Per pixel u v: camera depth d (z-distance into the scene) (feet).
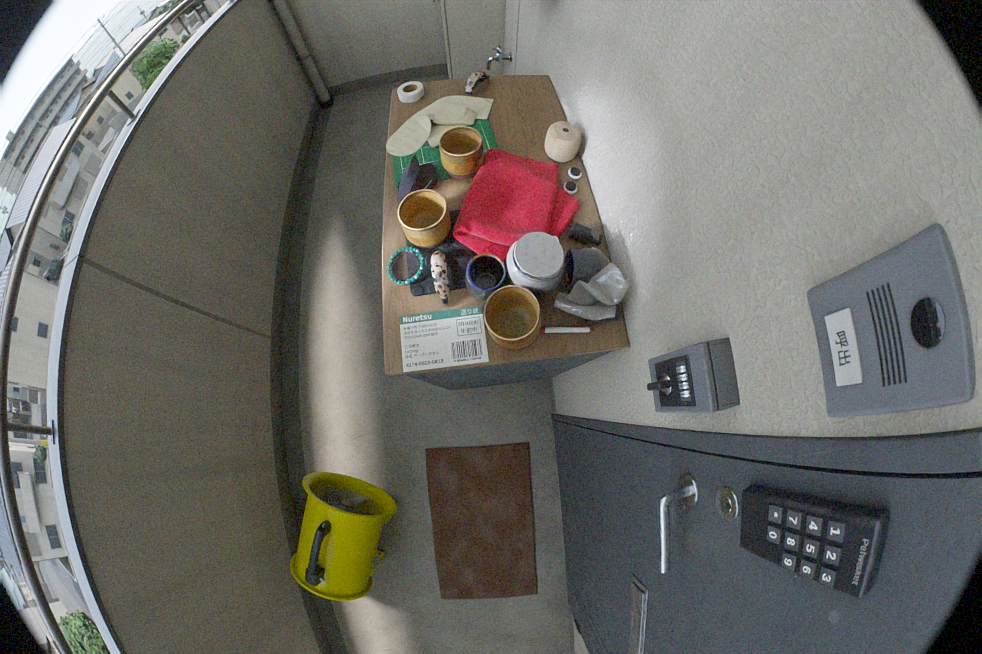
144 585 1.110
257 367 3.943
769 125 0.550
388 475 4.242
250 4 2.461
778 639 0.407
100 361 1.383
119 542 1.071
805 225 0.536
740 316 0.871
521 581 3.845
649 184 1.318
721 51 0.591
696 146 0.913
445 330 1.822
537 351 1.799
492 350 1.803
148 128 1.635
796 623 0.372
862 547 0.246
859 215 0.352
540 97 2.261
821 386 0.532
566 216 1.939
